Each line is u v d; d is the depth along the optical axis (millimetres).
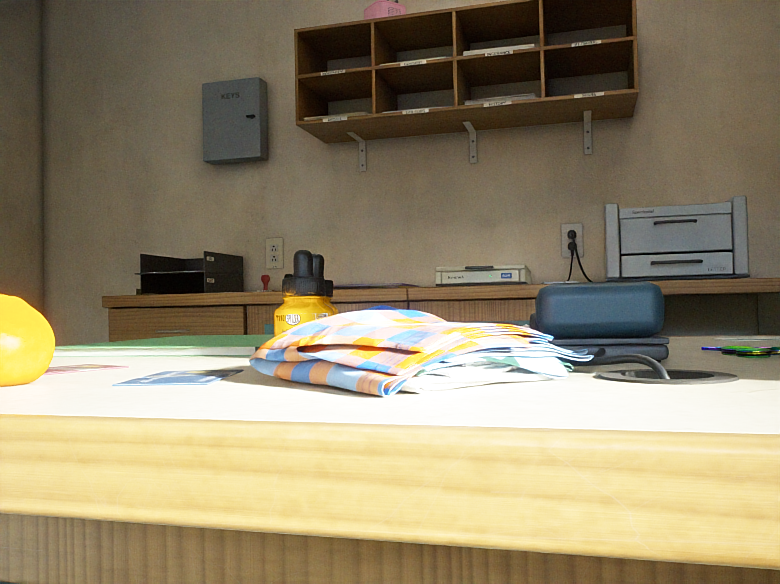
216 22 2780
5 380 392
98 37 2927
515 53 2165
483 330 364
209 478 250
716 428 225
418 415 264
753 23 2259
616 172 2364
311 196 2658
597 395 312
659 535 210
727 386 336
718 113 2282
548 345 415
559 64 2271
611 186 2367
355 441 236
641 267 1922
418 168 2548
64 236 2954
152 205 2842
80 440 265
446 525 227
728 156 2272
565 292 485
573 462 217
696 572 302
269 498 244
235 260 2624
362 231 2601
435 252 2525
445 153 2522
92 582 383
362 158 2599
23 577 396
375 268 2584
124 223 2876
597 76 2375
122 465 260
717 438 209
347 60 2617
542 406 282
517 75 2371
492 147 2477
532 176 2438
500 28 2363
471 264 2489
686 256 1890
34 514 271
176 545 370
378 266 2582
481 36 2430
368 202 2597
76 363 582
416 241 2545
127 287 2867
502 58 2206
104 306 2322
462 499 226
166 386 386
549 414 261
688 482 208
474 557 328
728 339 737
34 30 2960
